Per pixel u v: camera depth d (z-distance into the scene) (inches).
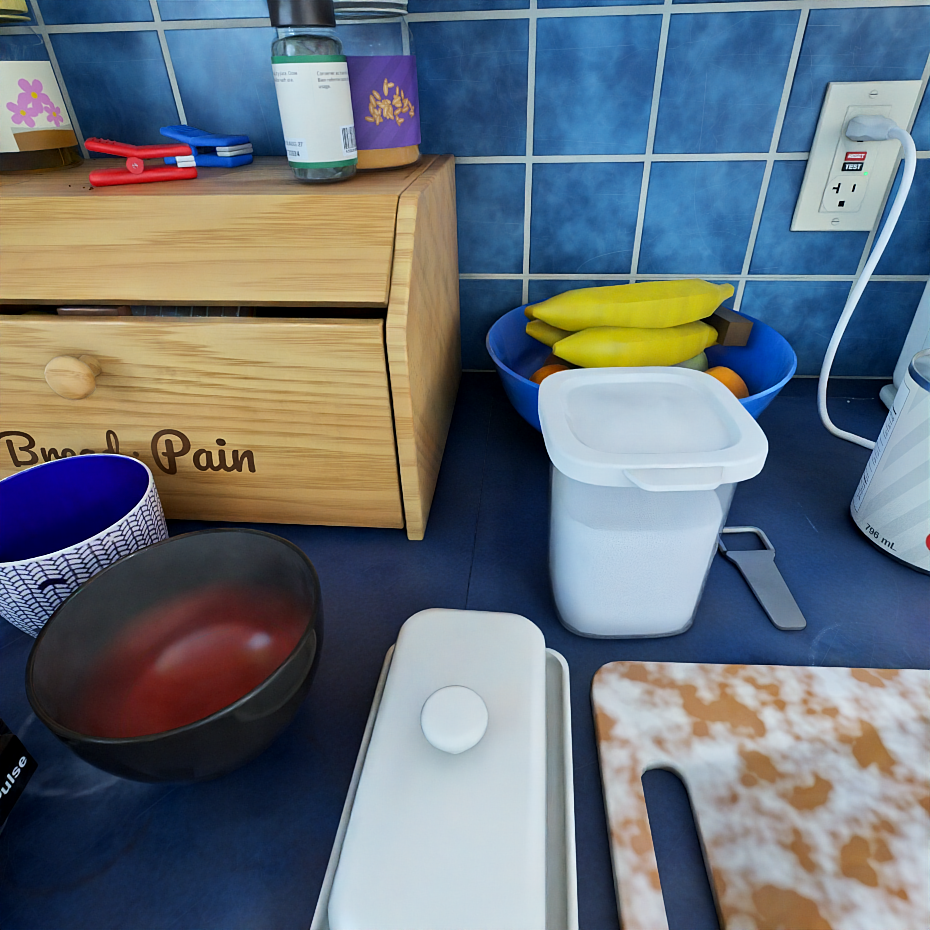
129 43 19.92
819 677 12.22
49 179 17.54
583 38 18.77
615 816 10.05
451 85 19.78
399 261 13.67
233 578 12.79
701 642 13.45
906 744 10.99
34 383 14.86
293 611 12.52
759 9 18.04
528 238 22.33
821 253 21.68
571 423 11.87
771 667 12.44
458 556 15.97
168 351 14.03
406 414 14.33
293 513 16.51
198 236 14.18
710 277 22.54
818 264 21.90
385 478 15.56
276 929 9.12
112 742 8.40
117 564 11.49
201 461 15.78
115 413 15.16
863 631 13.61
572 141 20.38
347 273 13.48
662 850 9.92
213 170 18.39
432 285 16.73
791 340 23.56
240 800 10.75
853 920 8.77
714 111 19.55
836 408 22.24
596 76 19.29
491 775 8.78
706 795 10.31
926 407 13.81
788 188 20.61
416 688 10.04
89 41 19.99
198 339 13.79
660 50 18.81
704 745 11.06
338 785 10.94
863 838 9.69
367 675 12.90
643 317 17.46
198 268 13.83
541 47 18.99
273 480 15.92
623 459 10.55
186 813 10.58
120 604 11.73
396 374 13.76
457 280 22.61
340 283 13.39
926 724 11.31
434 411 17.82
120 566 11.54
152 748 8.54
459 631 11.03
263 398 14.52
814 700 11.78
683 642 13.46
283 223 14.15
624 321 17.44
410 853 7.93
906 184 16.83
